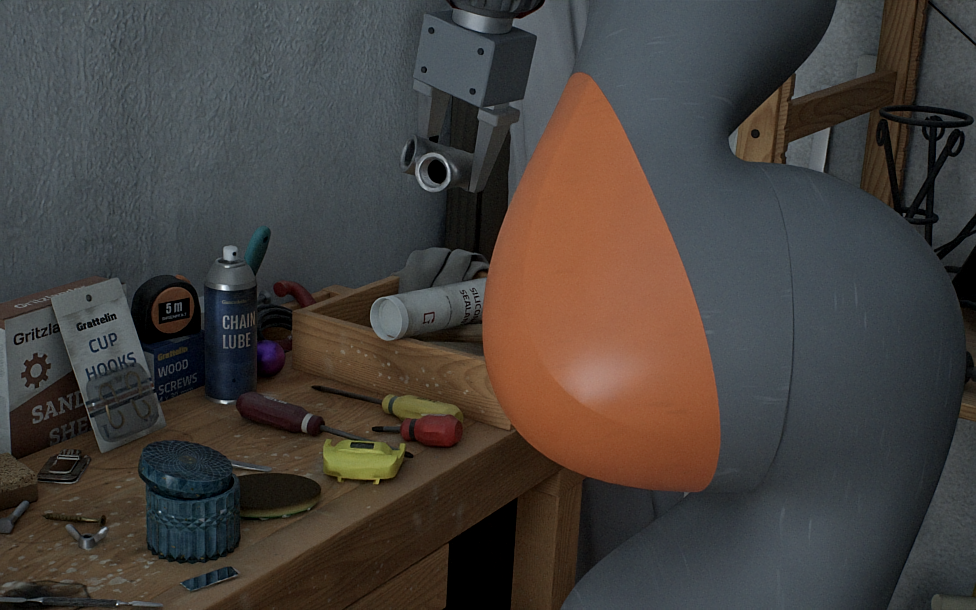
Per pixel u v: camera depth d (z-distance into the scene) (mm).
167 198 1804
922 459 737
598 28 787
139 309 1631
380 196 2182
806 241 700
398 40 2135
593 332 697
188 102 1802
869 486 731
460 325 1747
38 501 1389
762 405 694
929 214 1966
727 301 688
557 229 719
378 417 1625
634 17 766
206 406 1629
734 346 686
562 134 749
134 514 1373
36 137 1617
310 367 1737
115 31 1679
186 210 1834
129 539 1326
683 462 714
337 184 2090
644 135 726
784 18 774
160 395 1644
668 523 830
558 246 715
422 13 2174
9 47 1562
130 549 1309
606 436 707
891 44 2063
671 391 692
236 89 1866
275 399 1578
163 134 1778
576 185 725
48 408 1505
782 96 1682
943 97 2097
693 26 752
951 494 2231
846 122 2181
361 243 2168
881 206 740
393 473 1462
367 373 1693
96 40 1657
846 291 696
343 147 2083
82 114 1664
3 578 1249
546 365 705
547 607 1788
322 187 2060
